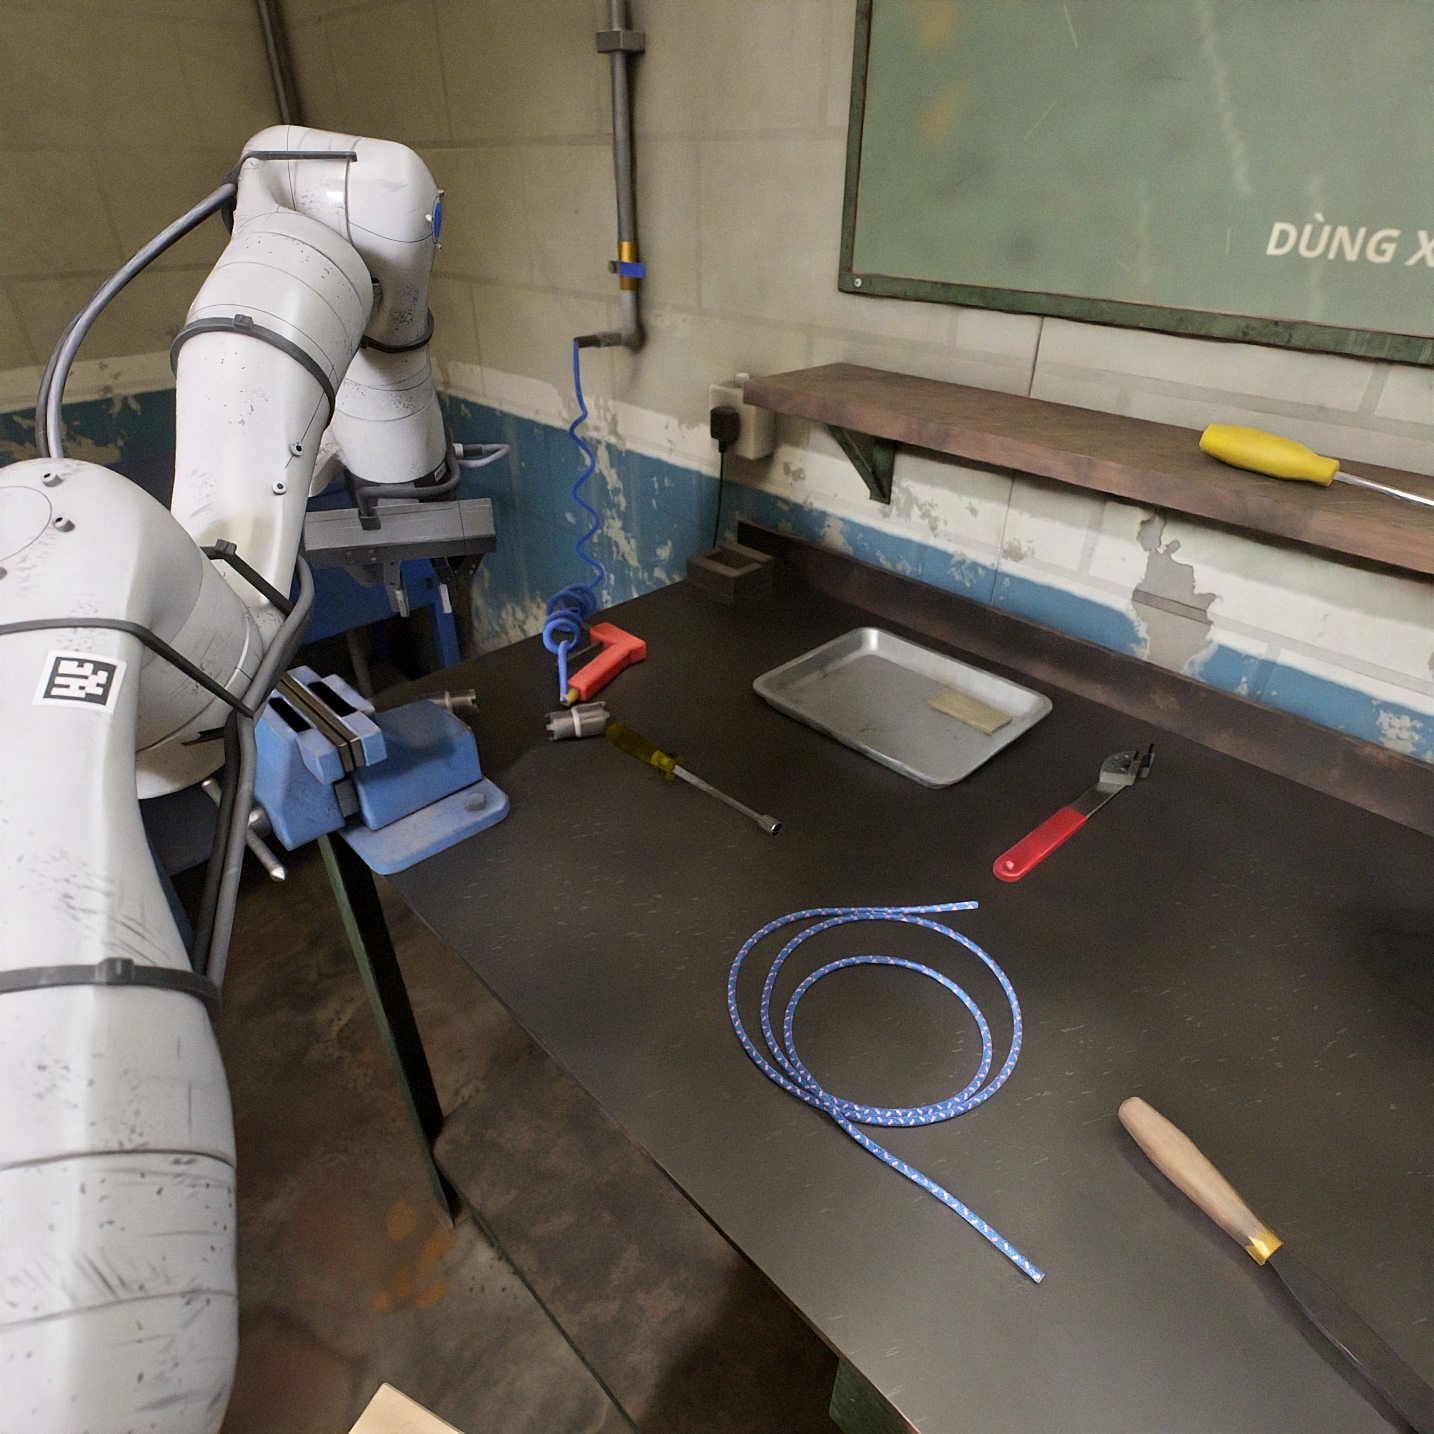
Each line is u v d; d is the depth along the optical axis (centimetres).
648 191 114.7
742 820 76.4
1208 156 68.9
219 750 32.5
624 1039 57.0
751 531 122.5
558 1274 107.9
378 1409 48.0
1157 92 69.6
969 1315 43.2
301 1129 145.2
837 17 87.5
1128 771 80.0
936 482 100.5
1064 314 81.5
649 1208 115.1
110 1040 20.1
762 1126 51.9
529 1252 110.1
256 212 41.7
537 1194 116.5
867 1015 58.8
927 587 104.5
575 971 61.8
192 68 158.1
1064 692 95.8
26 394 160.0
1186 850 73.5
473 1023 164.1
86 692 24.1
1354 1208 47.7
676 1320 103.7
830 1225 46.9
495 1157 120.8
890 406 83.8
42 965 20.1
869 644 102.9
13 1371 15.9
